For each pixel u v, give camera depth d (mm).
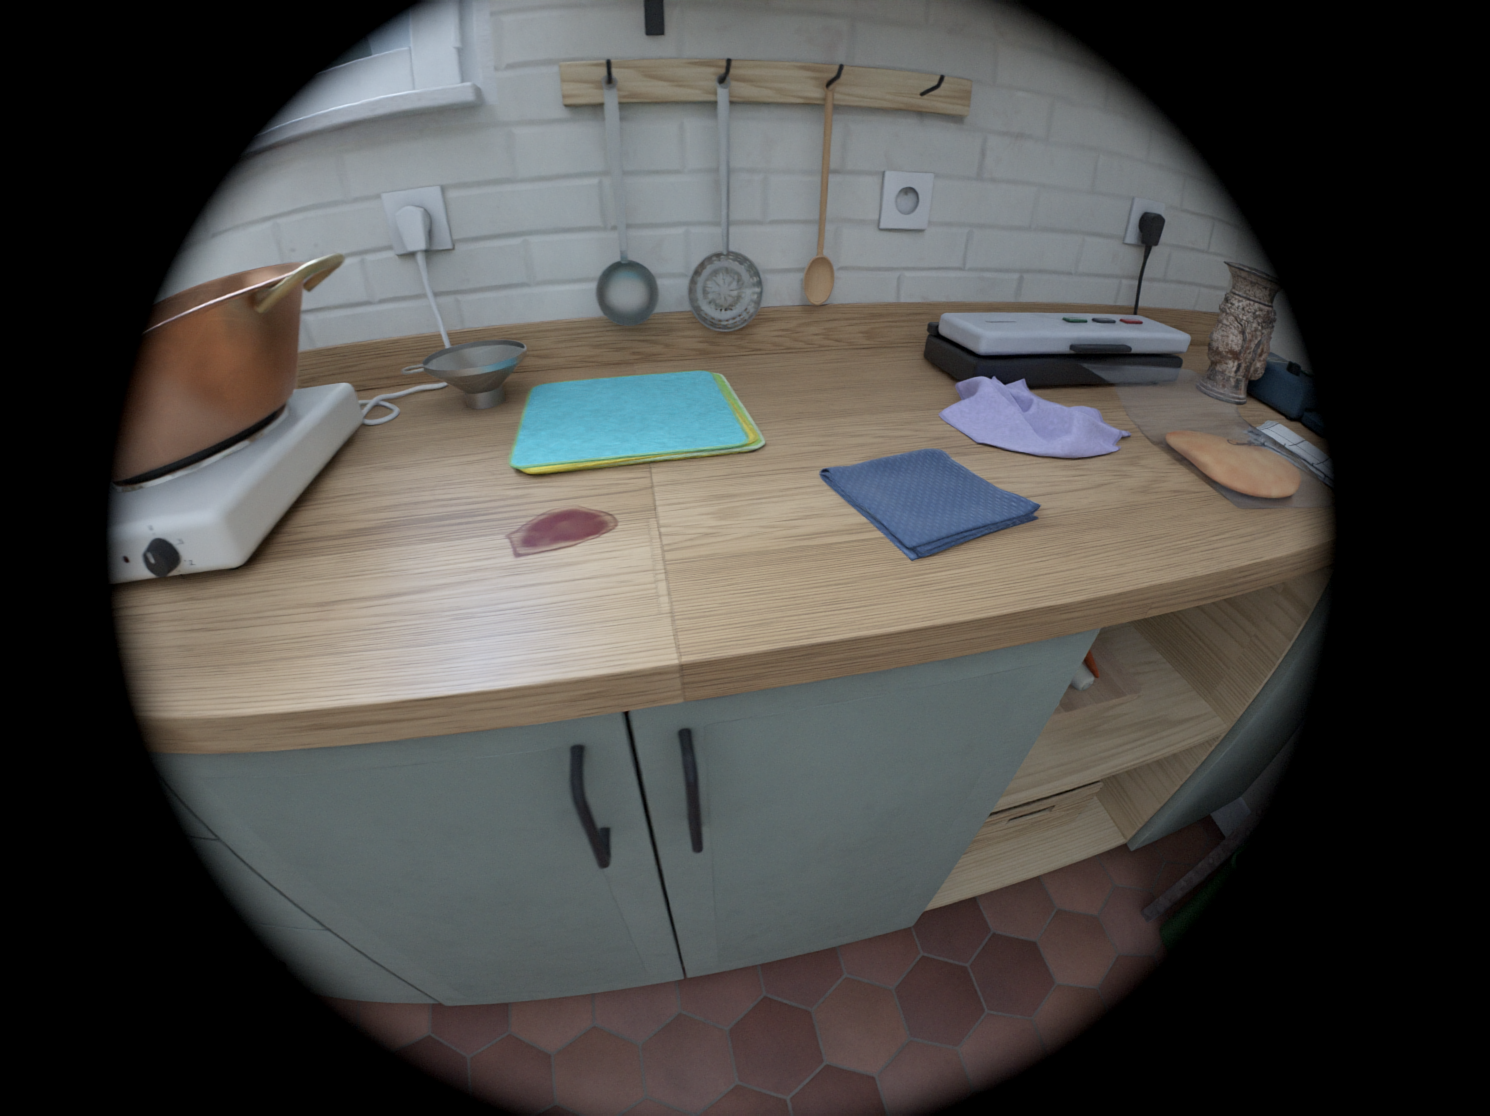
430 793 388
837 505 467
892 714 434
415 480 516
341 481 519
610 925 600
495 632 345
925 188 736
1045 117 701
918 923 938
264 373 429
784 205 729
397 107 544
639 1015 824
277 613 358
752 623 349
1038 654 428
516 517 458
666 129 650
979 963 870
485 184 647
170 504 363
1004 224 791
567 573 394
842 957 898
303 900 471
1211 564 390
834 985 861
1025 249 819
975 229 789
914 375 749
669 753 409
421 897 490
